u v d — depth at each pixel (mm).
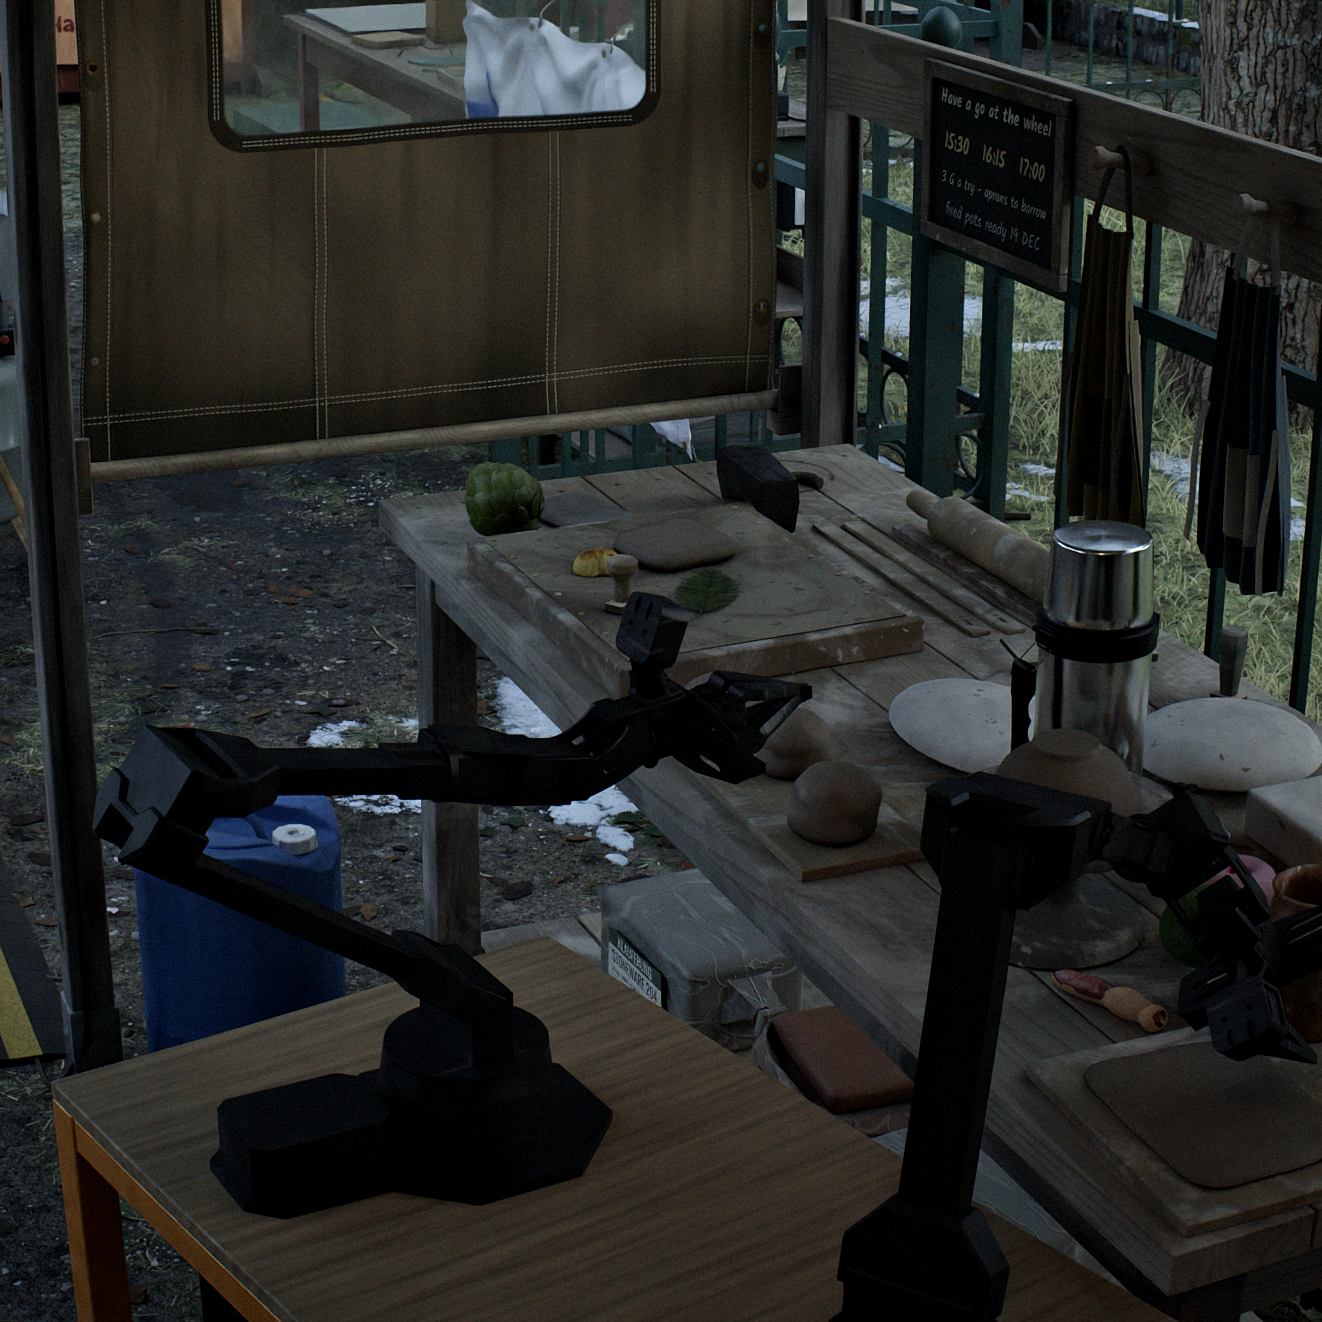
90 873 3371
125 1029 3652
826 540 3134
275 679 4978
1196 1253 1665
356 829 4327
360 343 7410
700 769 1944
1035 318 7513
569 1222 1811
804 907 2199
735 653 2688
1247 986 1704
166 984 3446
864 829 2286
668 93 4222
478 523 3103
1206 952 1753
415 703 4864
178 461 3374
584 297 4618
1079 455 2879
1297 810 2248
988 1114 1900
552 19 7167
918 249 3596
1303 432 6450
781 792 2404
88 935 3389
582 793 1891
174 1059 2039
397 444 3472
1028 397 6798
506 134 4884
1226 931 1741
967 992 1475
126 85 11343
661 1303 1708
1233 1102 1816
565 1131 1919
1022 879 1466
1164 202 2755
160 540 5766
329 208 7629
